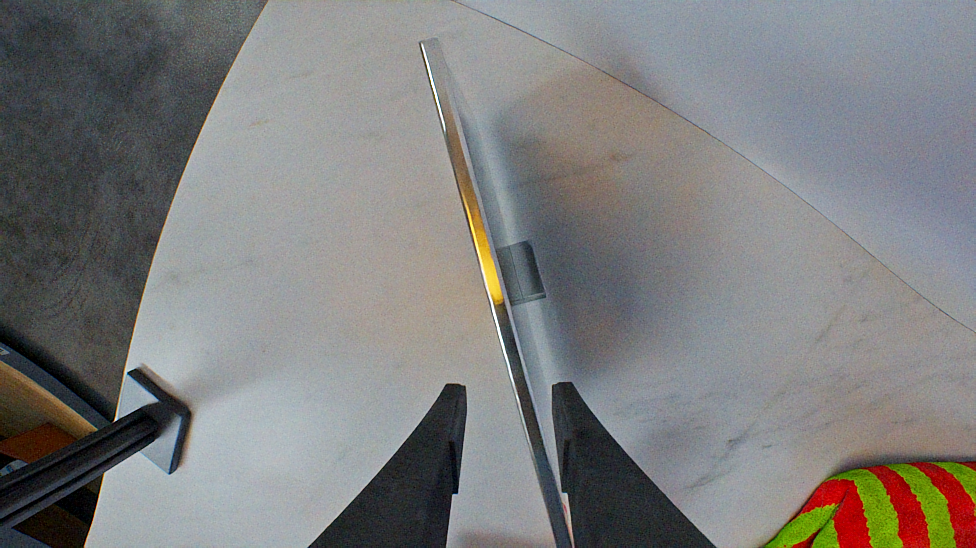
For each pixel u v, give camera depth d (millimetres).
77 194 1199
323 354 298
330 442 305
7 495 194
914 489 248
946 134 121
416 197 283
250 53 278
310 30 274
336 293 293
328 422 303
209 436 312
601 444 85
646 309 282
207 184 290
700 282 278
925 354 272
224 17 1109
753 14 131
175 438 302
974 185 135
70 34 1141
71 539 1124
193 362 306
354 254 289
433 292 289
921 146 133
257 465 312
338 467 307
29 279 1248
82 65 1150
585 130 272
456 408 104
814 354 278
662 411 288
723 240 274
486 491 302
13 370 1135
